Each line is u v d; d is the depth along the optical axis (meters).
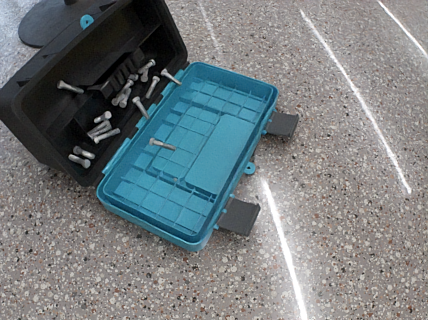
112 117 0.656
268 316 0.512
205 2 0.978
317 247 0.570
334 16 0.945
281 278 0.544
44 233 0.594
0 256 0.568
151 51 0.739
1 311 0.512
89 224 0.603
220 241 0.583
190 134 0.680
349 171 0.648
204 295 0.534
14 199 0.633
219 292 0.536
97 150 0.608
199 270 0.557
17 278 0.547
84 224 0.604
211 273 0.553
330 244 0.571
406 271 0.534
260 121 0.687
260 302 0.525
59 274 0.553
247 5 0.966
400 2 1.038
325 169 0.652
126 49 0.619
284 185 0.636
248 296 0.531
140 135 0.643
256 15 0.934
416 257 0.546
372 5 1.003
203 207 0.598
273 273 0.550
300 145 0.683
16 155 0.691
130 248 0.579
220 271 0.555
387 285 0.524
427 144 0.681
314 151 0.675
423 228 0.575
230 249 0.574
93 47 0.601
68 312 0.518
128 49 0.615
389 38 0.896
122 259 0.569
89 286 0.543
